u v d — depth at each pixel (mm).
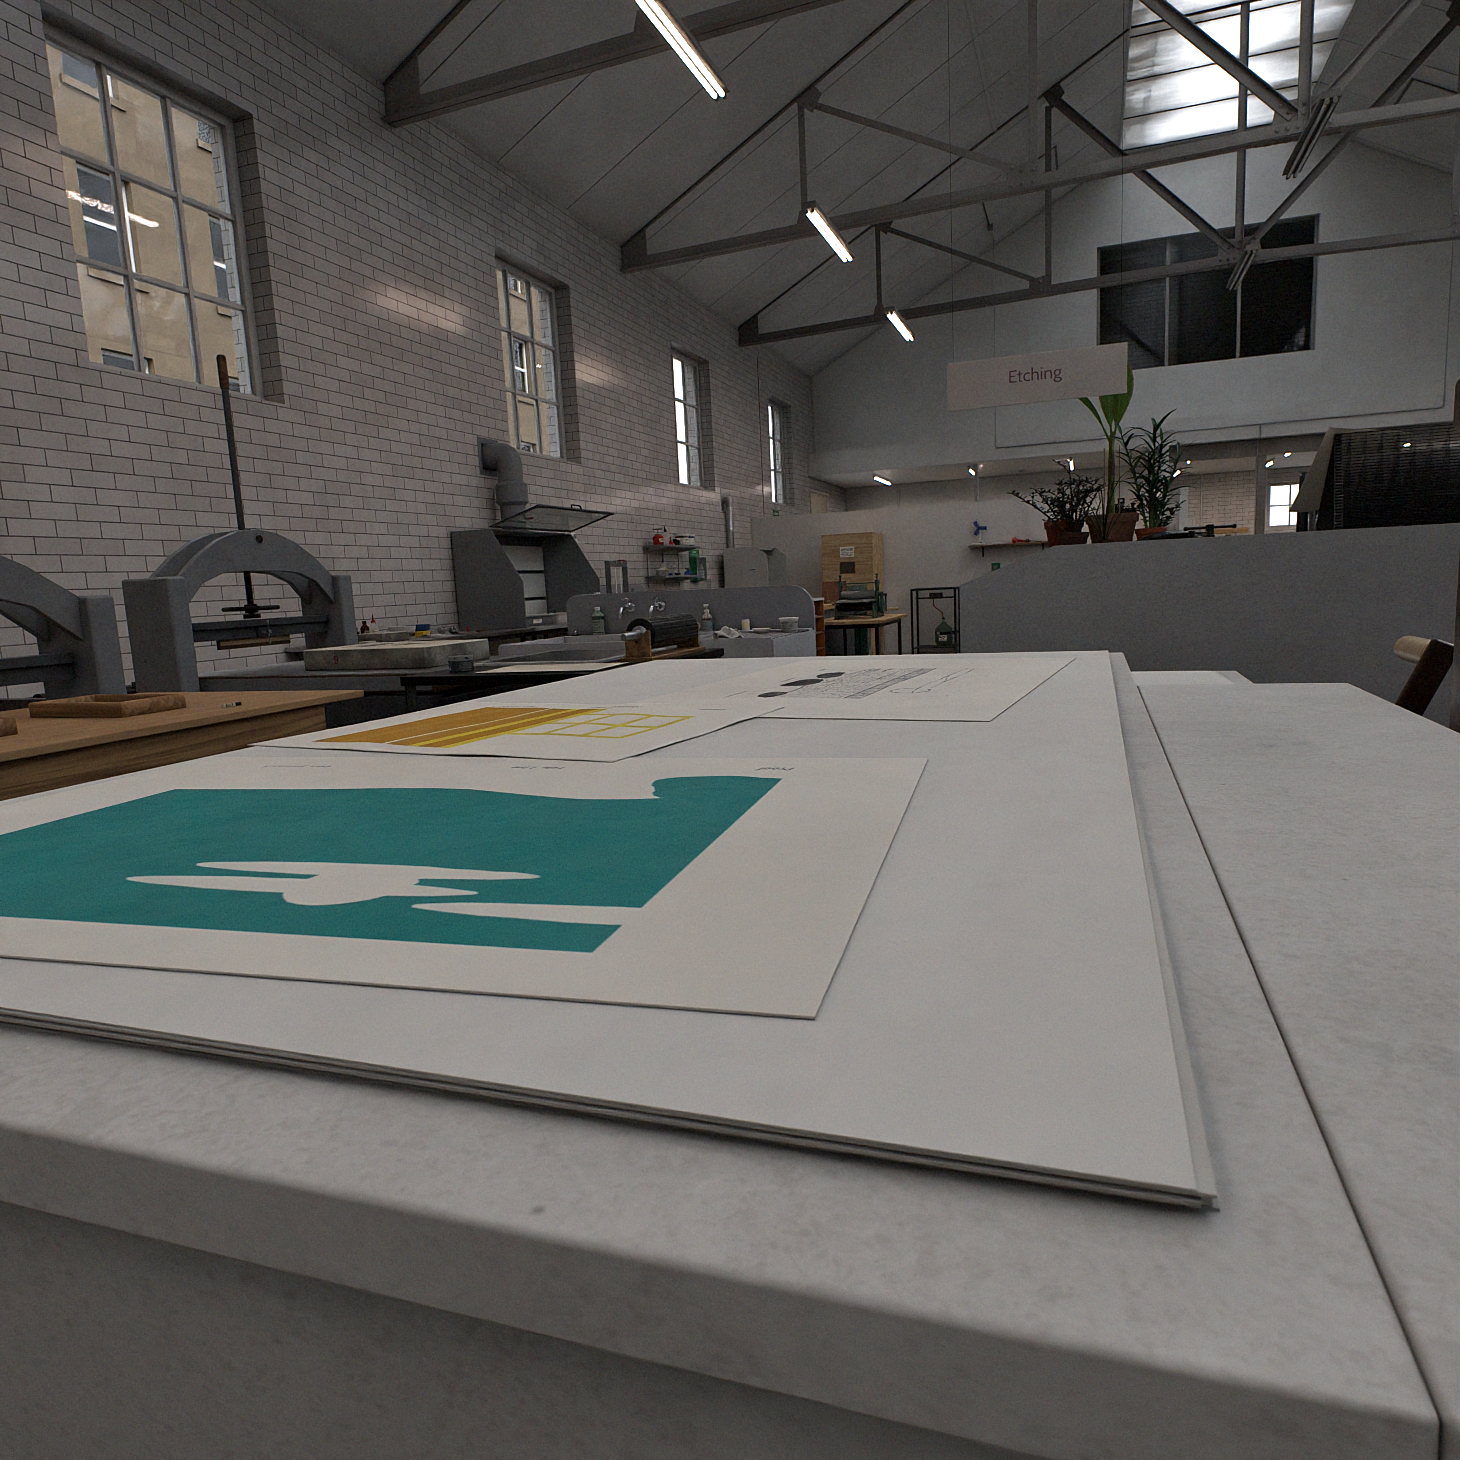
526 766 665
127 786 664
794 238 10000
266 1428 246
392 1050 258
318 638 4499
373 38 6636
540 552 8924
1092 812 471
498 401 8414
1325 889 366
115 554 5104
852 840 437
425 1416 227
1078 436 16135
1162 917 346
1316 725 719
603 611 6044
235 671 3953
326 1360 235
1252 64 13047
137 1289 255
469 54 7177
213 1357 249
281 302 6147
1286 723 734
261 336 6159
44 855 483
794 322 15102
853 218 9741
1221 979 292
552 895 379
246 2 5882
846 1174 206
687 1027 263
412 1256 204
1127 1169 192
